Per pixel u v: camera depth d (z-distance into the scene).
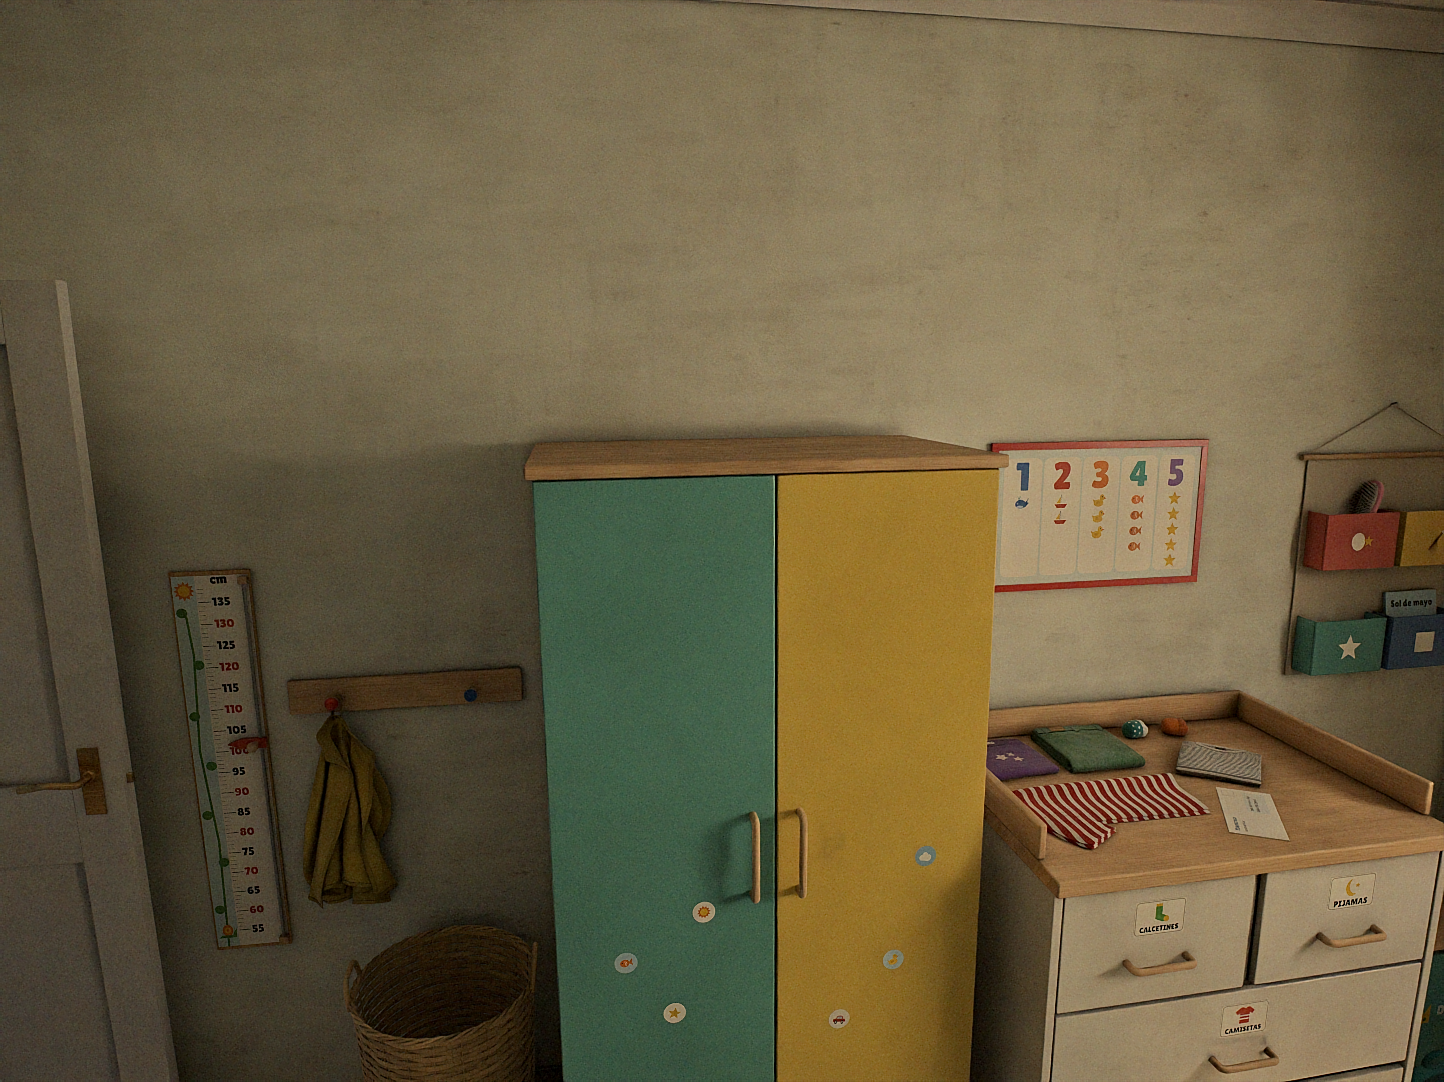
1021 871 1.833
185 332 1.894
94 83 1.784
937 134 2.082
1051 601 2.343
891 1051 1.850
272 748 2.078
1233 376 2.316
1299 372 2.346
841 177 2.063
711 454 1.699
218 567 1.988
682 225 2.024
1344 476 2.415
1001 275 2.167
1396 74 2.245
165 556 1.966
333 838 2.041
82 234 1.829
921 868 1.784
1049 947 1.729
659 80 1.962
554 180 1.963
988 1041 2.015
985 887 2.005
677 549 1.588
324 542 2.017
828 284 2.102
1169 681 2.446
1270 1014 1.852
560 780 1.628
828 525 1.626
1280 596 2.457
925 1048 1.863
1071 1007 1.762
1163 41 2.131
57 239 1.823
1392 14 2.167
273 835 2.097
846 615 1.663
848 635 1.670
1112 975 1.764
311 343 1.939
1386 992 1.896
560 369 2.036
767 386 2.121
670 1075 1.774
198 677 2.014
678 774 1.663
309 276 1.915
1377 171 2.283
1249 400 2.336
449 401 2.008
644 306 2.042
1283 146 2.228
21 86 1.764
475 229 1.954
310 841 2.050
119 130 1.807
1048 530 2.294
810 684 1.675
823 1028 1.813
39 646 1.840
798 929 1.763
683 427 2.105
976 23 2.052
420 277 1.953
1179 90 2.159
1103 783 2.021
